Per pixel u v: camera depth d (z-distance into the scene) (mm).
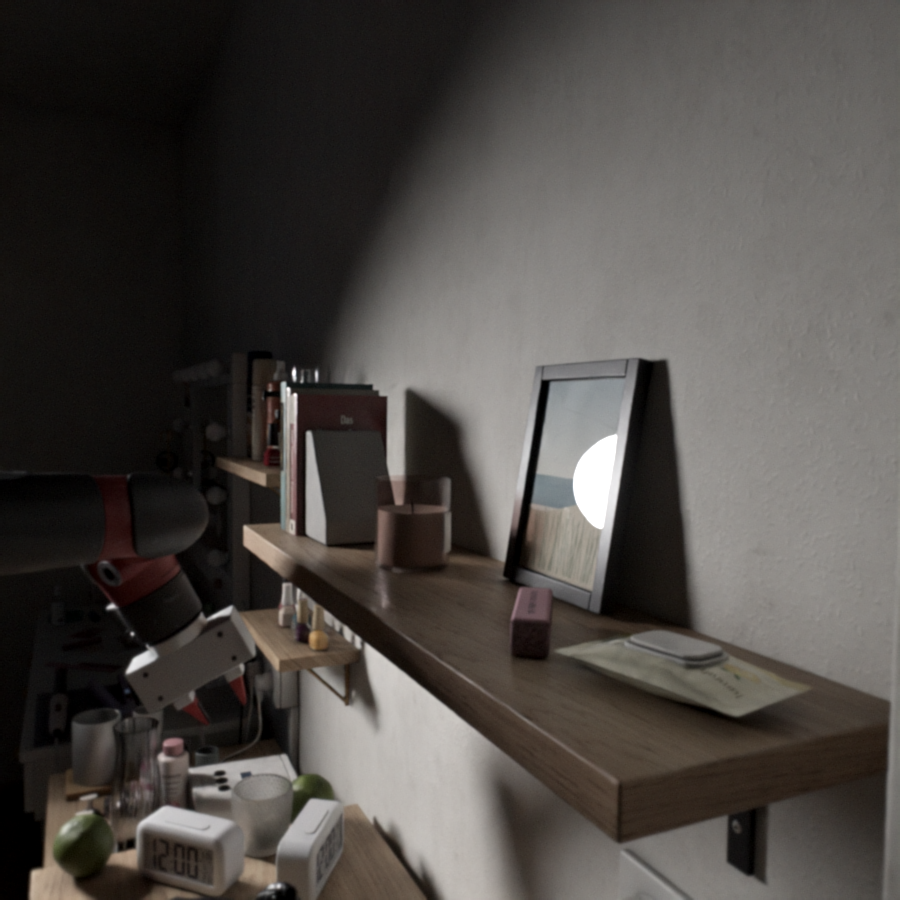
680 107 587
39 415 2924
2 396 2871
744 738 386
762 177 519
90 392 2992
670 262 599
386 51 1121
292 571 832
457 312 926
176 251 3095
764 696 408
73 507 710
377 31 1152
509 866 829
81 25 2250
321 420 981
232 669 950
